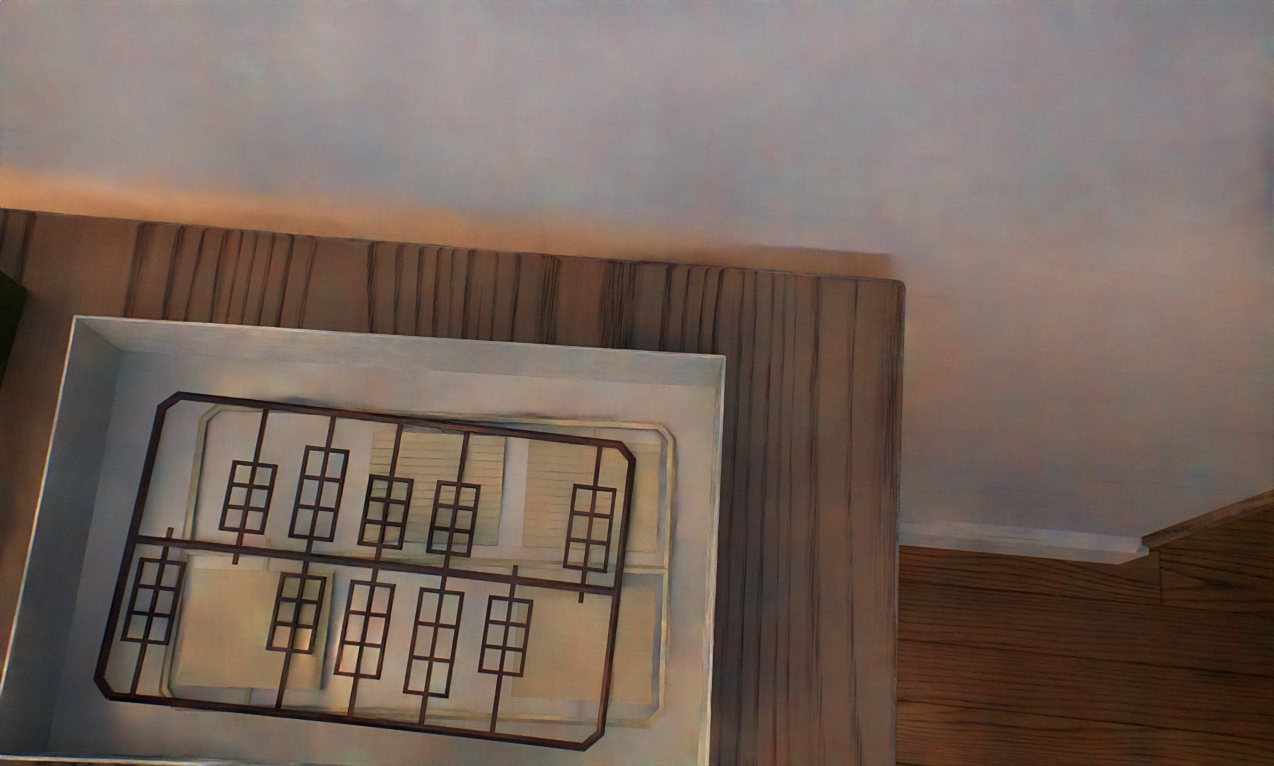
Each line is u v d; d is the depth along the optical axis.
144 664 0.520
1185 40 0.397
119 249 0.566
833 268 0.600
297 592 0.522
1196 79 0.418
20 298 0.556
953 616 1.276
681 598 0.526
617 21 0.408
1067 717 1.256
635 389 0.548
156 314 0.558
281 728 0.513
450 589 0.527
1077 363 0.711
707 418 0.545
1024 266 0.580
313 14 0.420
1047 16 0.389
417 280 0.562
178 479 0.539
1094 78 0.421
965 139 0.466
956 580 1.285
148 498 0.537
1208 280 0.581
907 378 0.765
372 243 0.567
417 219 0.583
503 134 0.491
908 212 0.532
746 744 0.512
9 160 0.561
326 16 0.421
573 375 0.543
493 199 0.553
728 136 0.478
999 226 0.539
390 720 0.506
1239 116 0.439
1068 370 0.724
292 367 0.551
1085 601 1.280
